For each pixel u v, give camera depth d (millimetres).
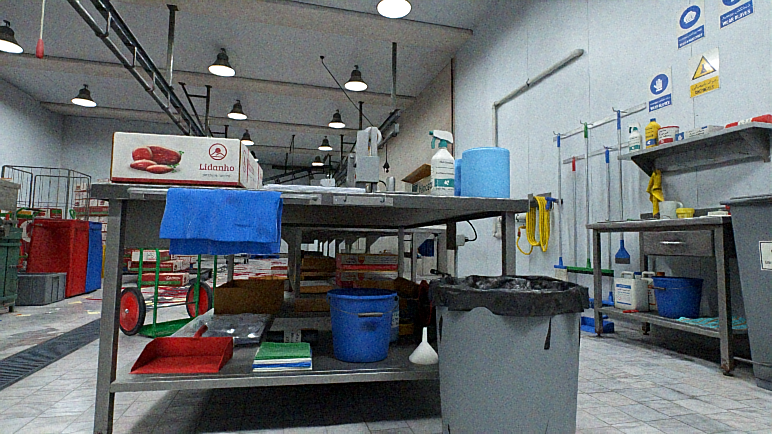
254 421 1507
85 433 1393
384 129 7097
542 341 982
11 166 5511
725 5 2692
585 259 3847
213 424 1477
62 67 7785
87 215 6284
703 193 2793
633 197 3347
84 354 2344
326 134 12596
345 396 1767
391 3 5006
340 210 1962
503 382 987
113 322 1281
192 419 1516
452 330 1076
